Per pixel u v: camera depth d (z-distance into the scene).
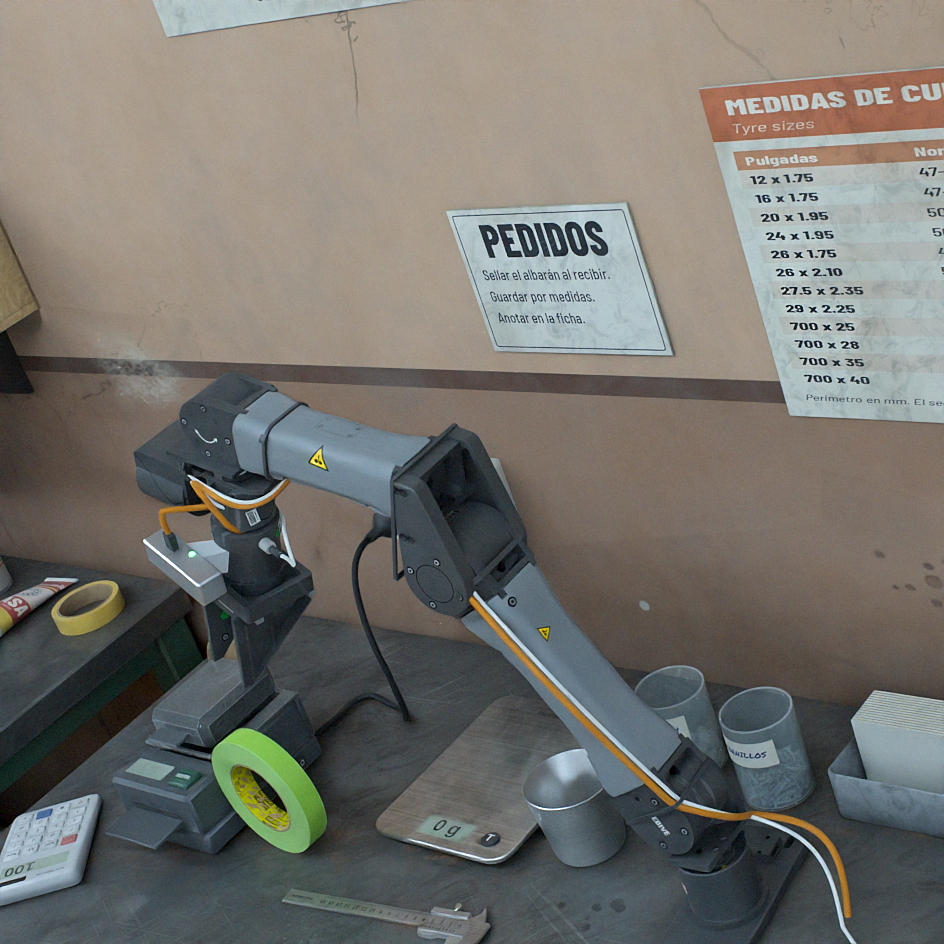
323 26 1.710
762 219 1.516
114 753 2.109
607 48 1.523
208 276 2.021
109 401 2.281
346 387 1.977
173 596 2.370
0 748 2.193
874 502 1.610
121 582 2.438
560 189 1.639
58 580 2.501
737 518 1.723
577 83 1.563
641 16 1.485
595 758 1.505
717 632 1.825
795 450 1.634
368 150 1.762
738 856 1.521
